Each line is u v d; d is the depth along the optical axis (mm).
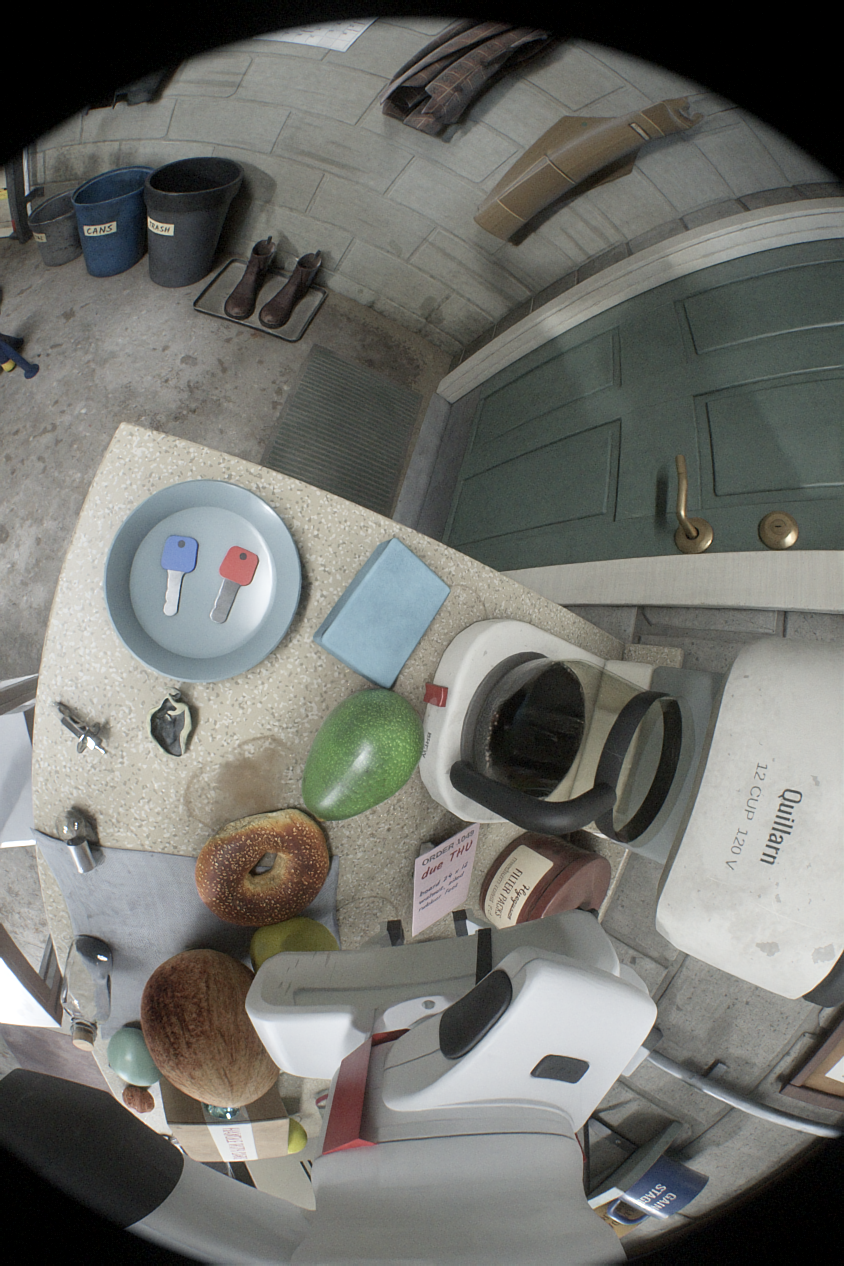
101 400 715
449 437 1250
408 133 313
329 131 295
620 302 620
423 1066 69
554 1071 61
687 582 400
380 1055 82
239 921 212
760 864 90
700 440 465
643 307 559
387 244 770
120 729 196
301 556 249
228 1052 127
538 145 290
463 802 291
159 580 200
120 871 193
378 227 697
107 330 651
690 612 407
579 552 661
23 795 547
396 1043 84
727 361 394
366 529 271
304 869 241
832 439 252
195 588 212
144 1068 139
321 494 251
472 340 1183
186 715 210
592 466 668
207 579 216
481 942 170
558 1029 69
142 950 197
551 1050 66
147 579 196
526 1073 62
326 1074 108
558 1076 60
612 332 657
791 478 323
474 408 1146
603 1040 67
